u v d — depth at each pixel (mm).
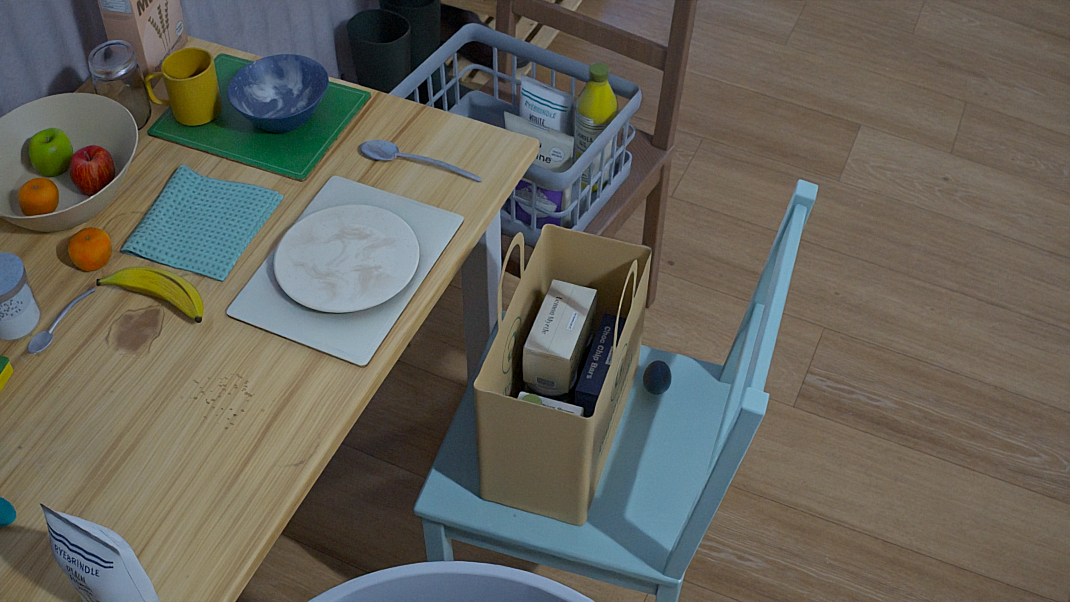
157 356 1552
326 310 1576
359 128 1842
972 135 2971
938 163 2899
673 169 2875
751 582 2163
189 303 1573
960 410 2411
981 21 3300
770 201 2806
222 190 1747
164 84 1920
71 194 1736
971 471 2312
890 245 2716
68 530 1196
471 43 2993
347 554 2202
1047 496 2269
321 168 1784
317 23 2656
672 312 2585
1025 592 2131
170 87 1786
